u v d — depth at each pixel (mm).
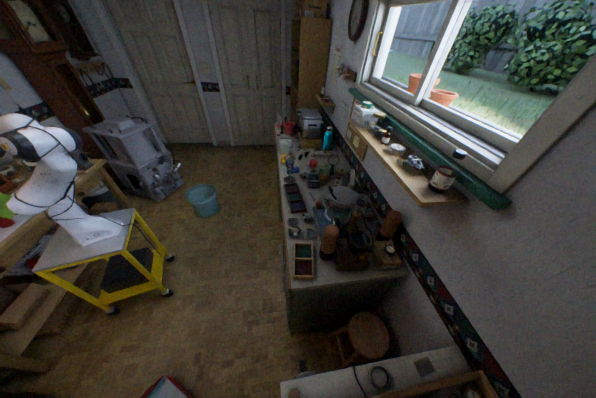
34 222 1166
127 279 1358
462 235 674
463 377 601
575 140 412
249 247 1992
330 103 1919
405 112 929
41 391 1149
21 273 1418
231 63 2745
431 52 825
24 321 1231
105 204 1884
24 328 1214
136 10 2336
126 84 2714
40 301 1316
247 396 1199
